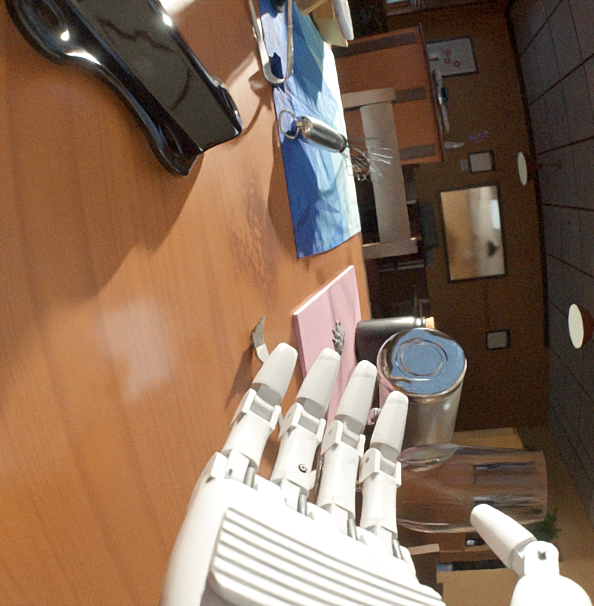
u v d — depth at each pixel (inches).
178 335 7.20
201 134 8.08
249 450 5.31
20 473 3.79
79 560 4.25
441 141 102.46
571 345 162.37
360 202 209.60
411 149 106.66
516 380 207.61
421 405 14.54
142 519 5.54
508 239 194.56
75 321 4.97
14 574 3.35
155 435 6.20
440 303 210.02
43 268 4.54
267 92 13.18
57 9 4.40
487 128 185.99
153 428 6.19
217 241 8.98
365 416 7.06
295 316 13.24
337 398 17.07
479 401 215.23
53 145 4.77
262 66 12.82
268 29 13.85
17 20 3.64
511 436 133.98
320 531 4.37
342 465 6.04
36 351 4.31
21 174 4.27
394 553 5.09
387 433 6.99
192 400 7.35
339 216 22.32
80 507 4.50
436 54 99.21
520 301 199.06
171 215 7.36
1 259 3.96
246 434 5.51
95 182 5.53
